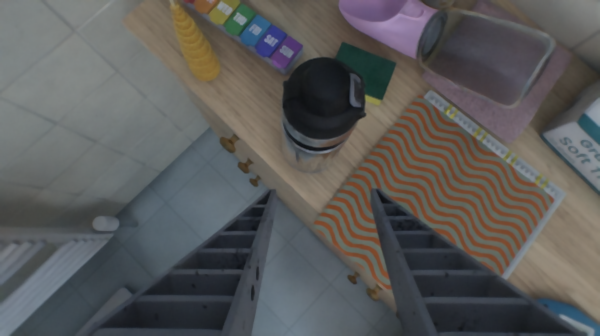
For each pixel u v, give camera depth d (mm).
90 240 1033
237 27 506
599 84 495
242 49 528
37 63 596
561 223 499
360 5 537
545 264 489
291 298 1274
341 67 281
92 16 612
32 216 909
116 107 842
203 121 1285
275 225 1315
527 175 506
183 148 1327
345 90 279
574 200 505
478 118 503
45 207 923
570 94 531
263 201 170
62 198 953
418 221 141
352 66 503
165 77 904
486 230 491
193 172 1339
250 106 514
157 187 1326
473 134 514
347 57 505
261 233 135
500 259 485
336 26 539
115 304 1232
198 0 511
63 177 886
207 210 1317
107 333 88
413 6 472
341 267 1297
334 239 484
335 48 533
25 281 930
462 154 508
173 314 100
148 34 528
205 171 1341
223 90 517
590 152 464
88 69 690
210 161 1348
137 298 100
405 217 145
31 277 932
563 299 482
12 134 665
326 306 1273
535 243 493
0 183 736
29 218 905
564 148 494
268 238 152
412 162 504
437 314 96
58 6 550
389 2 527
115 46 699
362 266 480
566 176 510
